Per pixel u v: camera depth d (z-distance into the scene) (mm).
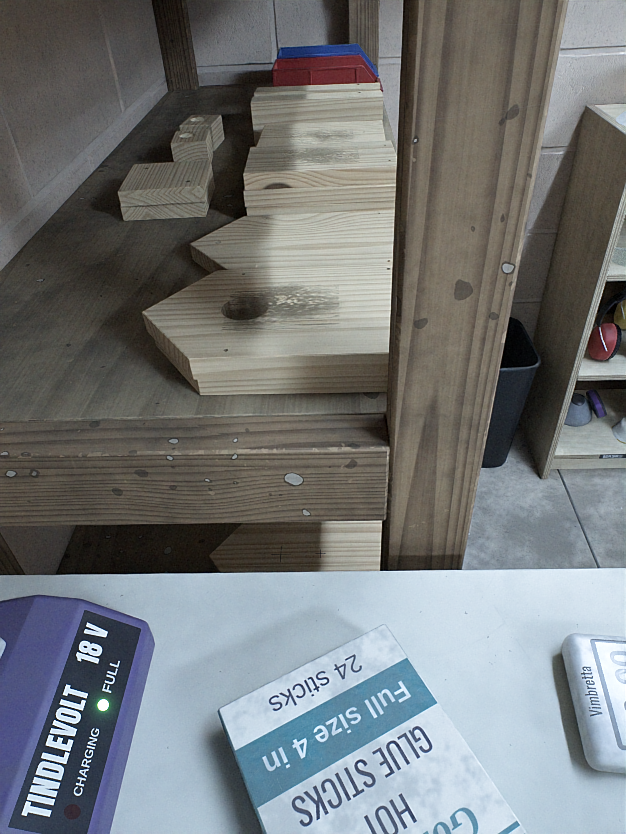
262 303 480
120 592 423
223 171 862
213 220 721
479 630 389
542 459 1714
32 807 277
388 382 401
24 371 490
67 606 350
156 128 1064
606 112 1306
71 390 466
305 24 1279
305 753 310
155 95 1215
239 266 578
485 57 253
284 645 387
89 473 420
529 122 269
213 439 414
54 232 715
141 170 760
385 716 322
